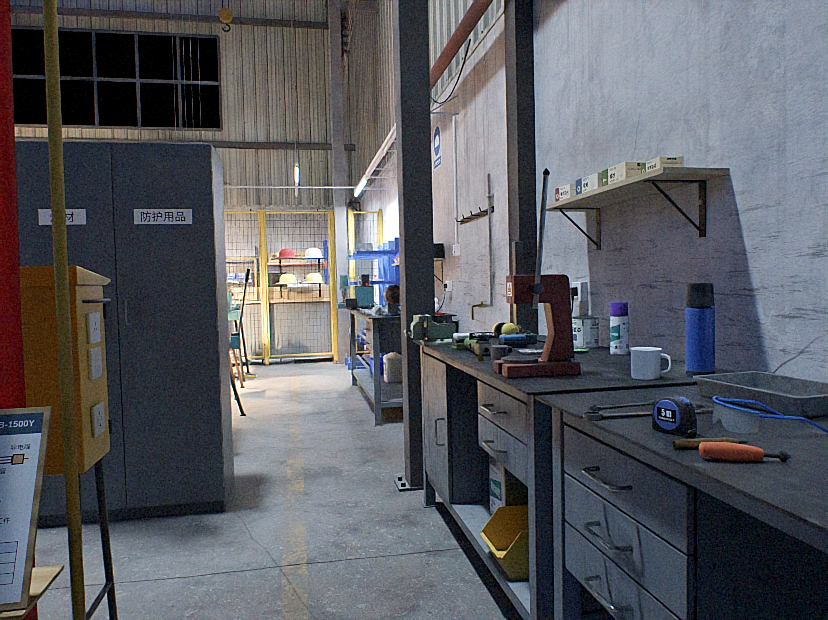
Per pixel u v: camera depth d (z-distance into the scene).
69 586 2.213
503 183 3.635
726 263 1.772
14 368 1.149
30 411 1.028
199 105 11.524
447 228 5.000
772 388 1.408
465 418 2.479
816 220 1.458
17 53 10.863
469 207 4.355
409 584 2.178
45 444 1.011
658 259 2.106
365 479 3.375
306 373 7.568
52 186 1.141
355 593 2.122
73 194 2.735
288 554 2.446
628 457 1.109
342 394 6.042
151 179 2.800
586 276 2.634
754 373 1.454
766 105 1.600
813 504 0.720
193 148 2.832
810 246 1.478
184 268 2.843
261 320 8.454
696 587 0.969
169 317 2.837
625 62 2.270
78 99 11.095
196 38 11.469
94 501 2.799
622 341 2.178
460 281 4.657
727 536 0.953
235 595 2.126
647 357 1.640
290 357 8.552
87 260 2.757
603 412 1.254
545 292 1.766
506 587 1.824
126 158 2.775
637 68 2.192
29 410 1.028
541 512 1.557
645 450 1.054
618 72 2.321
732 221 1.742
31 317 1.536
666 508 0.996
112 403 2.800
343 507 2.954
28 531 0.956
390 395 4.955
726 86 1.746
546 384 1.611
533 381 1.665
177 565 2.368
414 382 3.158
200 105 11.528
